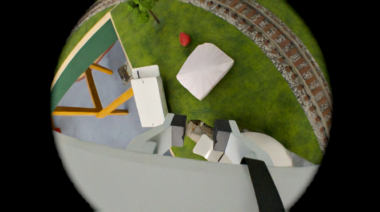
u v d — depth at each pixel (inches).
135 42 12.09
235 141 2.92
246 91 9.43
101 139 53.88
